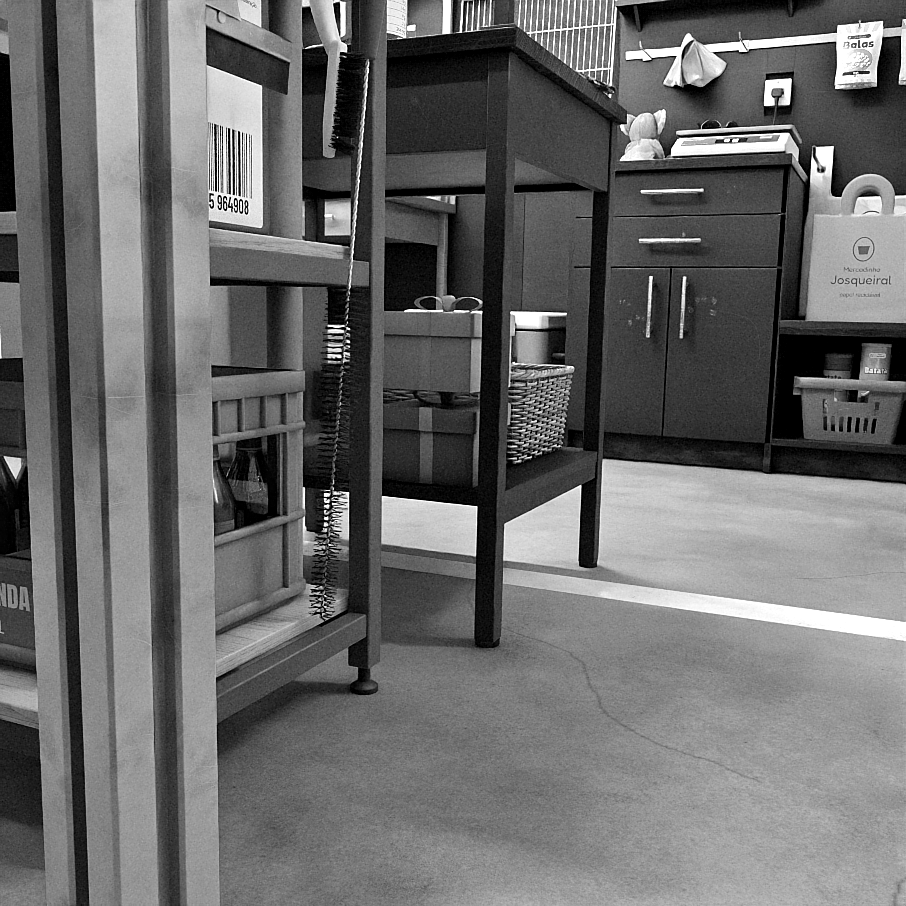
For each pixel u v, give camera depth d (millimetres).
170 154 280
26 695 791
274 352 1130
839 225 2583
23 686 809
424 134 1199
